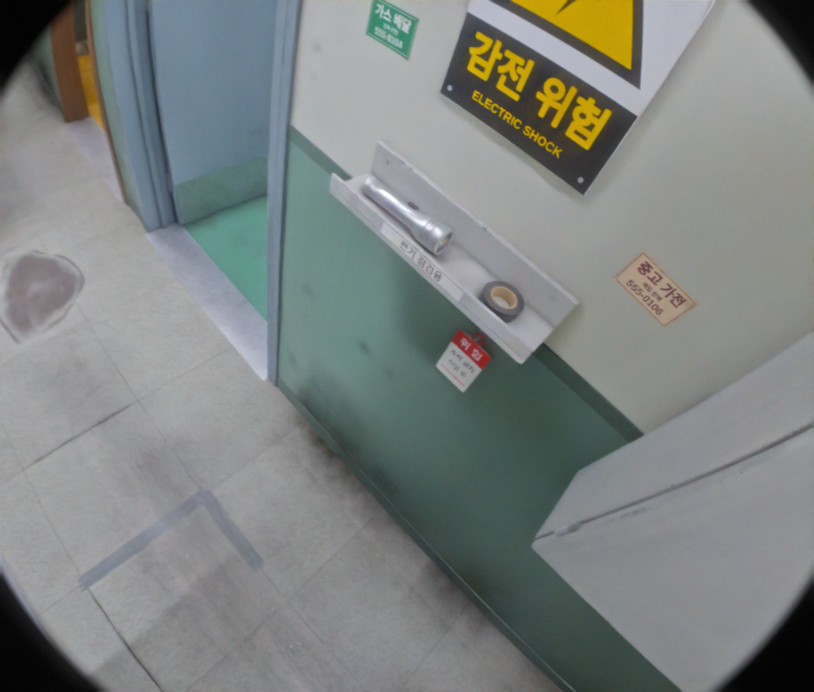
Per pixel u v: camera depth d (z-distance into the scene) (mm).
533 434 748
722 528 358
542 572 967
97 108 2365
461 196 604
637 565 465
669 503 390
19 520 1121
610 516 470
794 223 345
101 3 1120
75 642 986
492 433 832
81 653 974
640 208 444
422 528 1348
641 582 474
